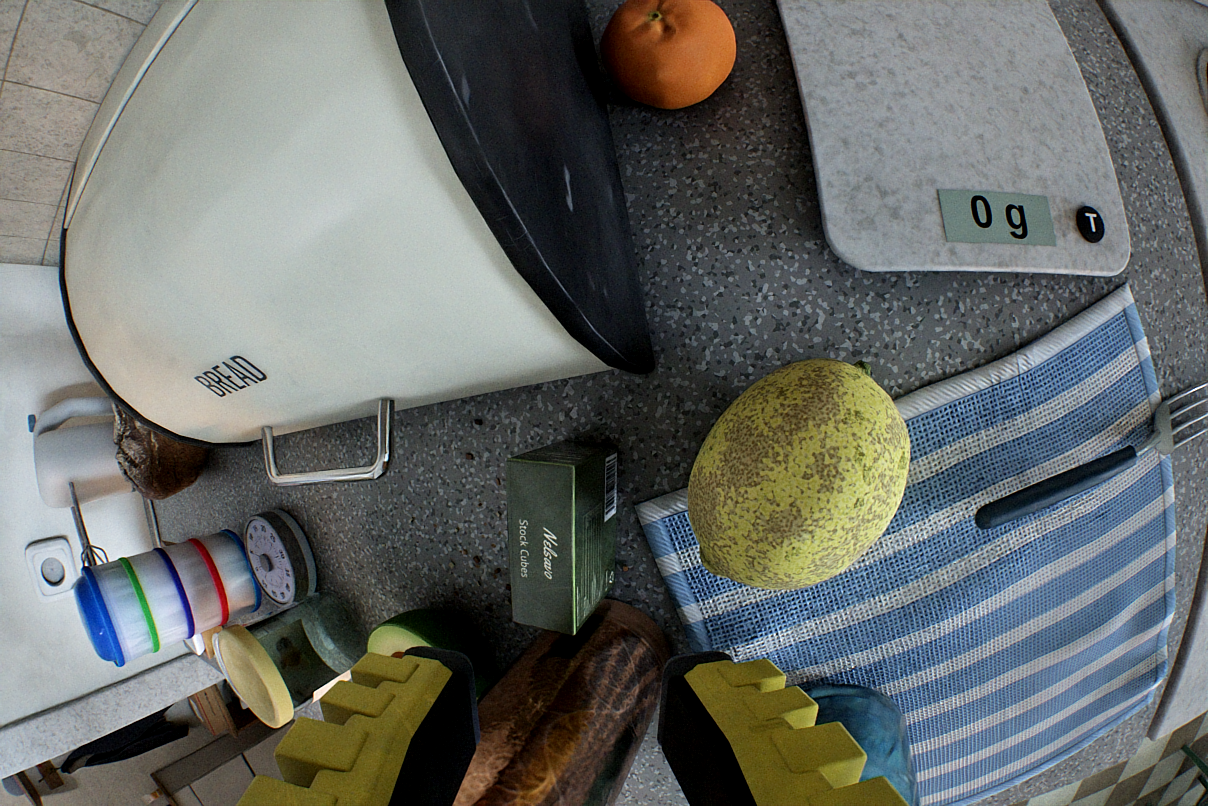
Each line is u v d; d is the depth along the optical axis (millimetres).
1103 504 154
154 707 358
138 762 937
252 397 198
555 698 147
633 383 225
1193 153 110
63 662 246
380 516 279
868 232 173
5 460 235
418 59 80
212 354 164
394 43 81
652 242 219
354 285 133
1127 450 137
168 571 236
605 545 215
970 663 177
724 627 214
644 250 220
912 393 186
